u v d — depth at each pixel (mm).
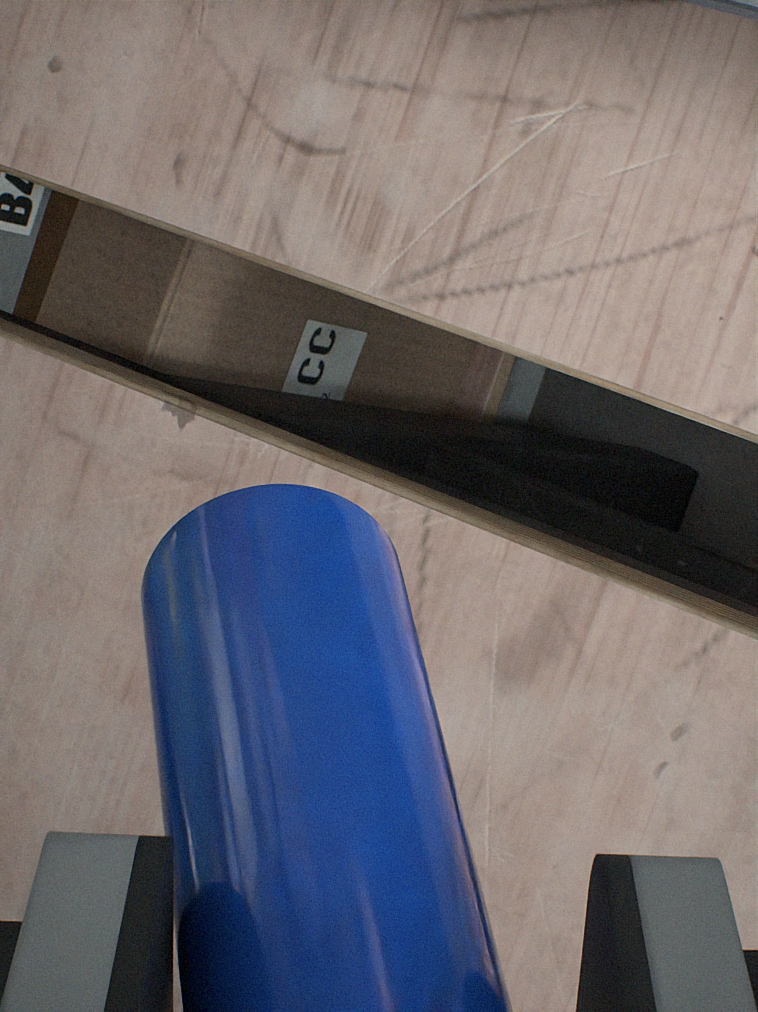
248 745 129
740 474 1201
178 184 427
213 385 777
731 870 376
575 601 389
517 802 393
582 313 390
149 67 430
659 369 384
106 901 113
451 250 401
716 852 377
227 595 140
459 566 399
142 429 429
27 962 108
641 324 385
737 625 377
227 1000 116
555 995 389
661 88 385
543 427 1252
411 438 867
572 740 389
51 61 441
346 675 133
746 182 378
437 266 403
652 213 385
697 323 381
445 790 130
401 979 113
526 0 396
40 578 438
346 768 126
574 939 388
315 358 993
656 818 382
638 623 384
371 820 123
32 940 110
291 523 145
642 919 114
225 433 421
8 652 441
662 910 115
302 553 142
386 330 1044
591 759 387
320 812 123
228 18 423
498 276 397
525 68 396
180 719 135
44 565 438
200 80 425
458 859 125
